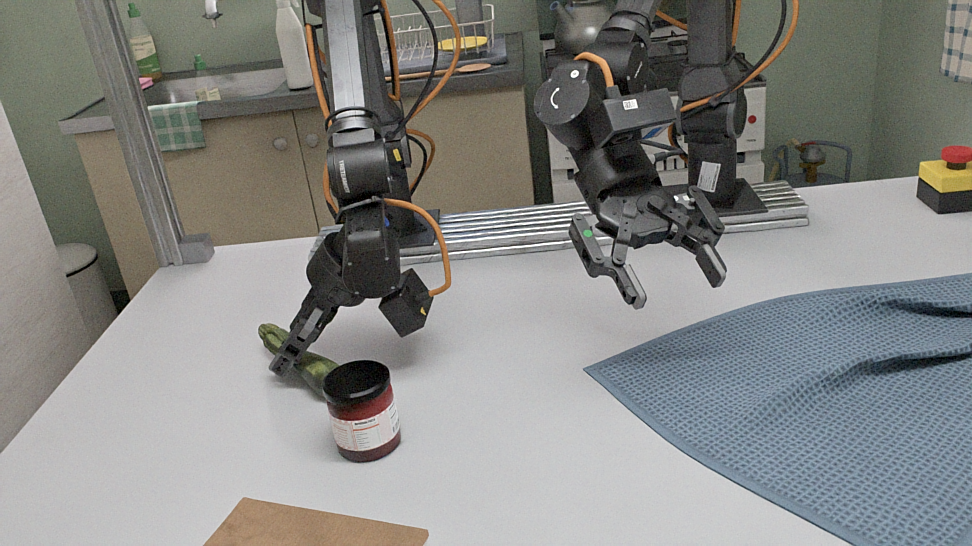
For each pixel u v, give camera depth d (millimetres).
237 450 840
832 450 731
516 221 1213
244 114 2088
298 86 2121
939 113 2119
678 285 1043
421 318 901
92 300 2628
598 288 1061
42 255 1972
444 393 888
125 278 2356
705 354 891
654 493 713
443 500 737
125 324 1130
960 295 936
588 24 2173
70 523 768
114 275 2903
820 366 807
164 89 2457
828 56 2478
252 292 1173
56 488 819
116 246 2312
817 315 920
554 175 2047
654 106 746
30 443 896
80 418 929
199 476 809
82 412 940
